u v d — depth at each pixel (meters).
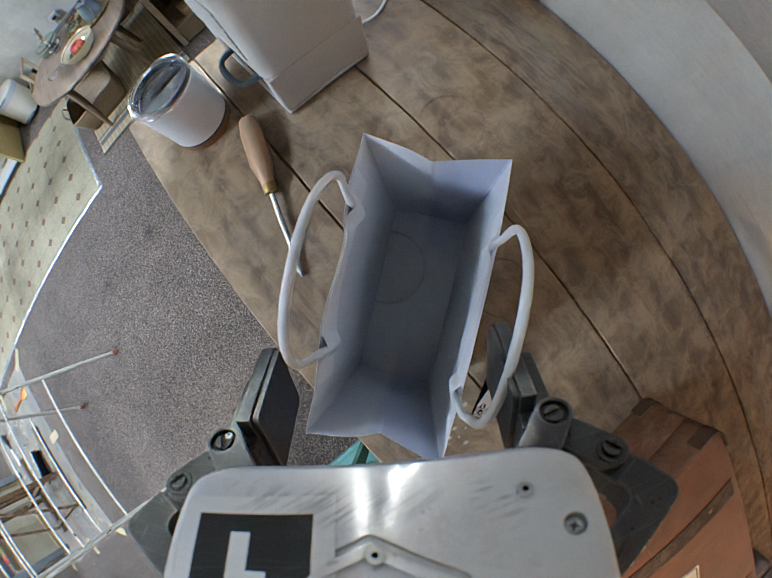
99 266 1.374
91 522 1.413
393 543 0.061
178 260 1.332
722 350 0.380
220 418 1.318
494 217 0.237
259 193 0.434
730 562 0.231
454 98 0.414
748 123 0.246
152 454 1.353
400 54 0.419
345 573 0.057
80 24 0.922
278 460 0.123
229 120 0.438
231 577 0.055
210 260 1.319
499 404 0.116
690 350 0.387
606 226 0.399
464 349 0.231
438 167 0.214
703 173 0.379
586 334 0.401
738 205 0.344
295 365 0.145
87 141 1.393
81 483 1.410
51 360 1.416
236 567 0.057
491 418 0.120
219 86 0.441
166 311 1.337
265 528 0.066
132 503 1.373
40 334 1.425
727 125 0.281
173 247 1.334
